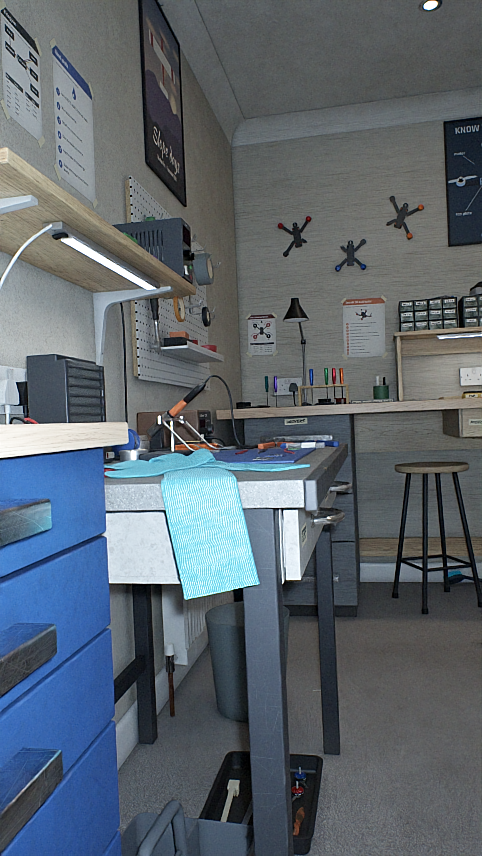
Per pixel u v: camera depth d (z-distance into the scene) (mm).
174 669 1889
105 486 738
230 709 1843
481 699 1911
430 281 3258
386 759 1600
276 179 3400
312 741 1705
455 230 3226
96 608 668
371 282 3315
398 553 2995
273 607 723
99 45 1717
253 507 705
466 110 3205
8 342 1220
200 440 1592
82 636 634
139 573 801
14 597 518
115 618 1664
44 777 485
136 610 1727
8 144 1249
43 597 563
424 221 3259
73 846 598
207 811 1356
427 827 1330
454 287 3237
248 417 2738
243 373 3451
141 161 2010
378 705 1901
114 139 1795
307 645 2431
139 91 2019
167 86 2302
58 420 1066
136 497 731
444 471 2756
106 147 1735
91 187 1626
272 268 3412
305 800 1437
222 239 3131
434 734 1714
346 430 2689
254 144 3420
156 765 1619
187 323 2371
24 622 531
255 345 3435
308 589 2731
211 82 2906
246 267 3439
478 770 1533
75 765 613
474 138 3201
